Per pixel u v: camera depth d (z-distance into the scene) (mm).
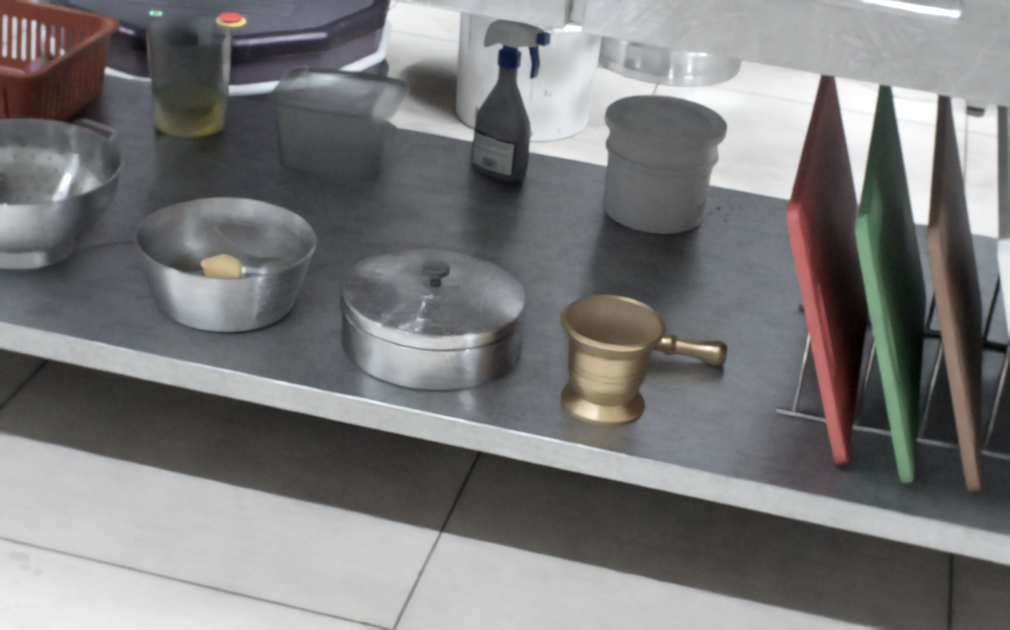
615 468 1879
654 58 3414
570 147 3129
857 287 2103
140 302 2063
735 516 2172
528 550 2073
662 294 2197
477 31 3069
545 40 2338
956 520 1817
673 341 2043
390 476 2182
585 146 3139
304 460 2196
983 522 1818
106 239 2194
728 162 3134
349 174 2425
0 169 2211
